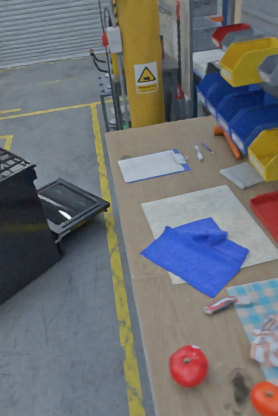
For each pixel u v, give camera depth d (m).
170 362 0.921
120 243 2.679
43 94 5.500
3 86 6.032
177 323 1.070
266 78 1.257
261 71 1.276
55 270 2.530
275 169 1.237
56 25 6.544
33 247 2.351
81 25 6.616
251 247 1.277
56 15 6.446
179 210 1.485
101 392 1.821
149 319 1.091
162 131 2.086
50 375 1.921
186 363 0.903
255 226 1.361
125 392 1.808
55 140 4.184
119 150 1.959
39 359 2.002
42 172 3.631
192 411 0.873
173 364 0.909
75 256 2.620
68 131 4.342
